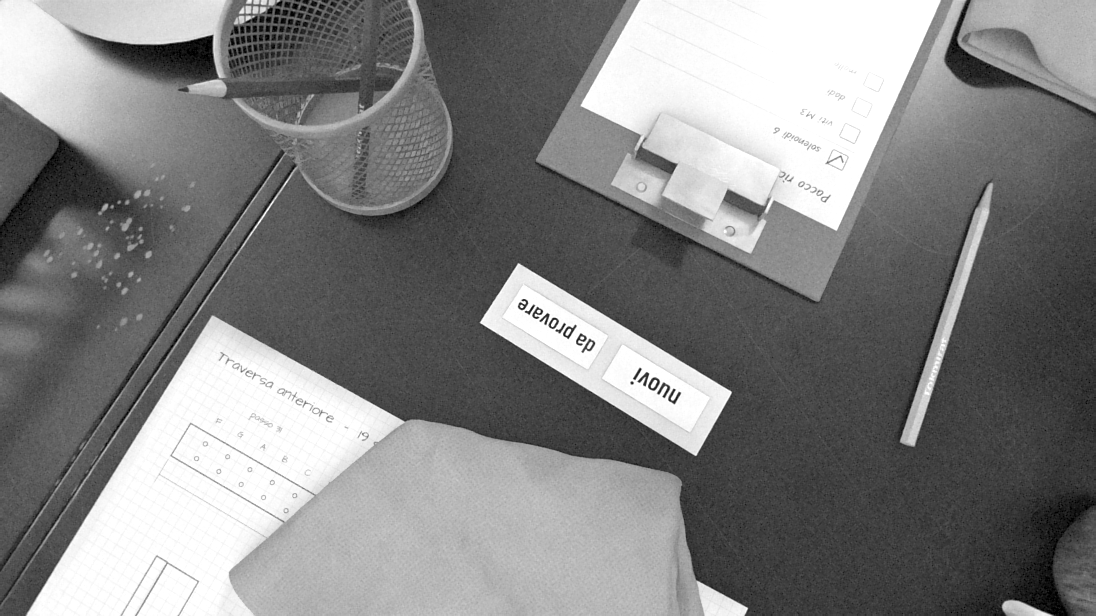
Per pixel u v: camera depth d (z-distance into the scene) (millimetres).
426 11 375
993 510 323
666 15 371
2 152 326
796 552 319
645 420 330
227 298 342
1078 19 367
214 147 358
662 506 299
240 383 334
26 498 323
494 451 312
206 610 313
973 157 359
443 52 370
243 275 345
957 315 342
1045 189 356
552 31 372
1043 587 316
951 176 357
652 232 350
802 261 344
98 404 332
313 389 333
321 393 333
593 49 370
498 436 330
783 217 349
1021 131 362
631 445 329
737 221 347
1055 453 329
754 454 328
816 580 317
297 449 327
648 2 372
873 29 370
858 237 350
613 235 350
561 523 296
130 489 324
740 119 359
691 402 332
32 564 317
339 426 329
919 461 328
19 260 346
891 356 338
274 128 258
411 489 306
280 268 346
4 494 323
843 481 326
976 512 323
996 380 336
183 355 337
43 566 317
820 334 340
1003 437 330
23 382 334
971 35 365
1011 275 346
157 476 325
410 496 306
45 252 346
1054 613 314
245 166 356
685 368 335
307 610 300
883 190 355
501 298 342
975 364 337
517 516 299
